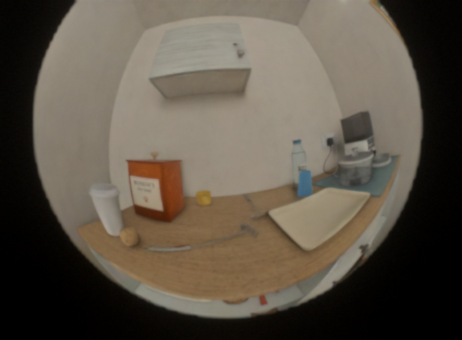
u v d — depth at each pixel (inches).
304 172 14.86
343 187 10.55
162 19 30.88
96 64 14.54
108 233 3.54
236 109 24.94
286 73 28.21
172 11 28.65
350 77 20.17
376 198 3.33
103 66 17.35
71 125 8.99
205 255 5.20
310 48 32.82
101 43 13.68
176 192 13.48
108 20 11.93
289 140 23.77
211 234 8.36
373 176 7.29
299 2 23.94
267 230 8.12
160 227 8.37
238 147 23.05
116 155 20.92
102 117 19.42
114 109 23.80
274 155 22.89
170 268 3.01
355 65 16.96
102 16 8.78
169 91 22.30
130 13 19.54
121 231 3.98
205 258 4.83
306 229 6.20
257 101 25.62
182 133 23.24
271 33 32.90
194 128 23.60
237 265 4.04
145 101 24.65
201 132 23.47
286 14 31.78
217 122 24.09
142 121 23.42
